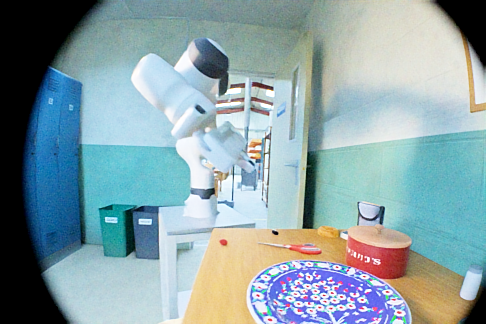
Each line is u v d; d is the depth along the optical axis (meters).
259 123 16.313
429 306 0.388
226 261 0.582
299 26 2.283
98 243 2.257
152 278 1.729
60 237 1.757
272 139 2.341
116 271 1.760
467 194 0.525
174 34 2.192
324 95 1.597
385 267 0.505
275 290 0.418
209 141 0.376
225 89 0.848
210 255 0.613
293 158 1.693
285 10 2.023
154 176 2.289
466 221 0.522
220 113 15.728
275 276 0.457
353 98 1.175
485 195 0.469
